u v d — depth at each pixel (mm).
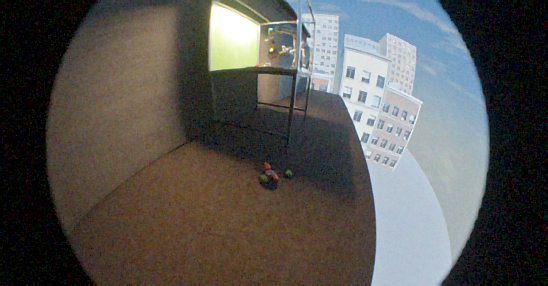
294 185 1017
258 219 748
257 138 1671
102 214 344
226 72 1202
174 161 1162
